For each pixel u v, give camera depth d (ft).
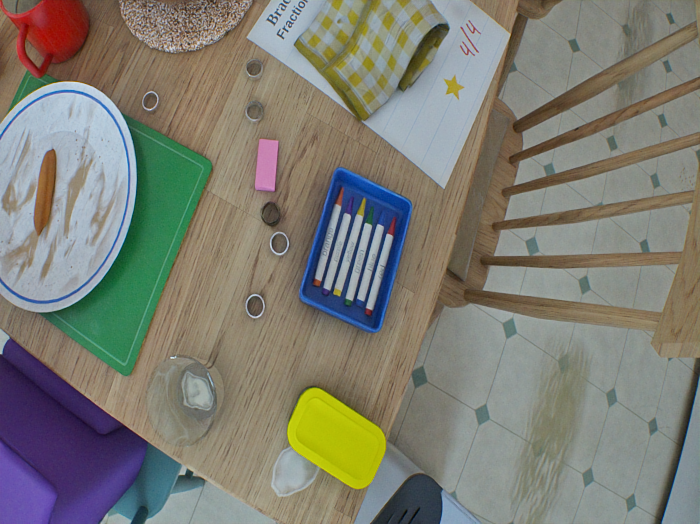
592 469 3.725
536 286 3.921
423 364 3.877
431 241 1.502
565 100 2.099
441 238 1.502
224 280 1.503
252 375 1.470
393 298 1.485
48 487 1.175
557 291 3.912
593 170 1.808
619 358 3.827
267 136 1.549
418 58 1.455
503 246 3.966
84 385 1.476
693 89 1.306
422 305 1.481
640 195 3.991
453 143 1.533
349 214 1.478
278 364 1.472
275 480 1.434
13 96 1.595
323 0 1.600
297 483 1.430
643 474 3.693
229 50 1.587
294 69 1.571
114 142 1.488
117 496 2.020
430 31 1.380
